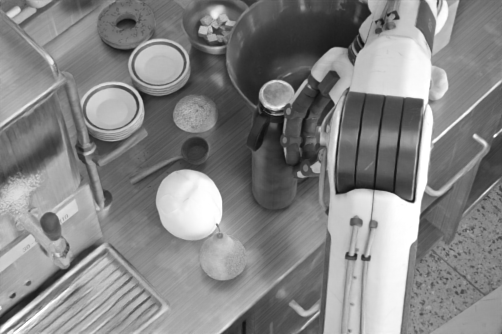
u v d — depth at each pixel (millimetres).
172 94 1868
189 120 1803
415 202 1044
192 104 1812
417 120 1007
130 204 1754
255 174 1673
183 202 1645
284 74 1876
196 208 1644
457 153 1994
